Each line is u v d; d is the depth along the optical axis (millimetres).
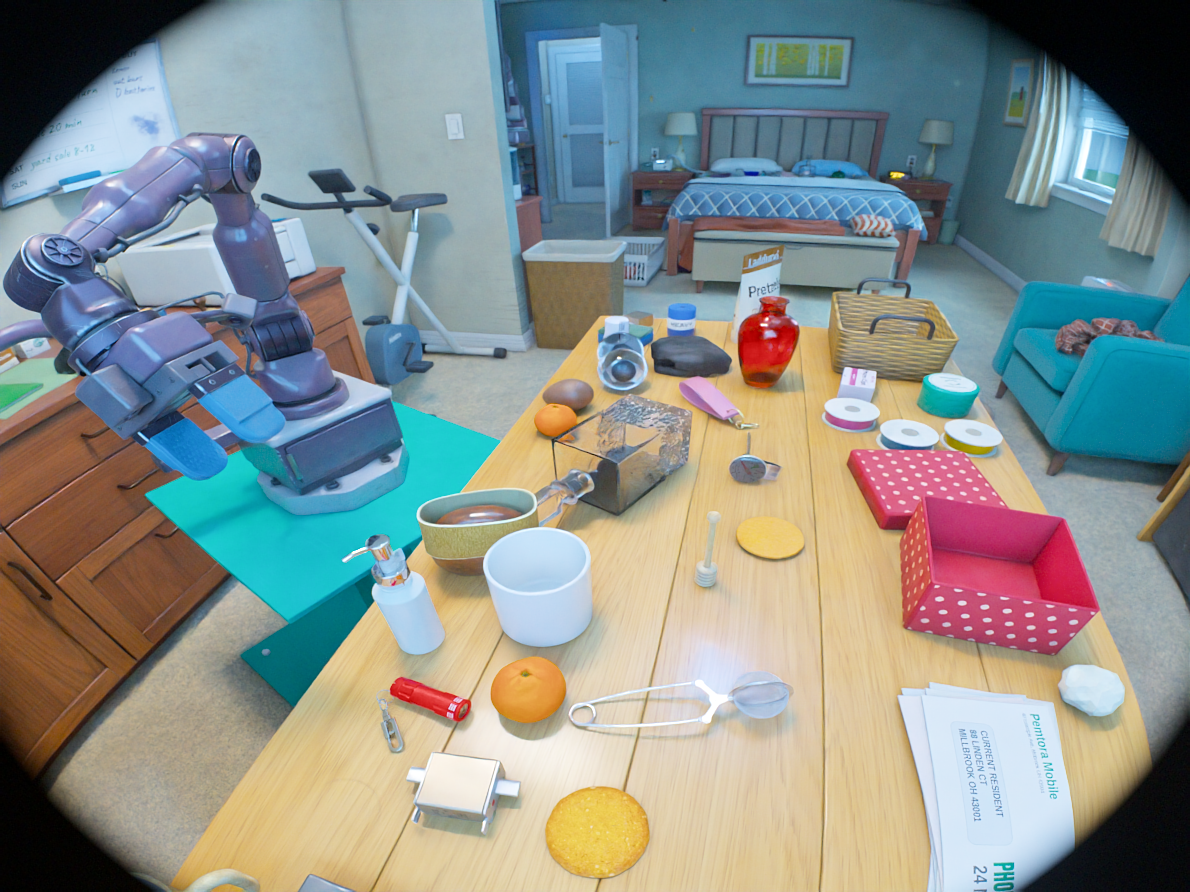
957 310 3318
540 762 417
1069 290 1921
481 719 450
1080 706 405
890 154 4844
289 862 347
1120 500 1700
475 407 2399
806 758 409
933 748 396
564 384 862
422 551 627
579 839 359
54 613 1006
